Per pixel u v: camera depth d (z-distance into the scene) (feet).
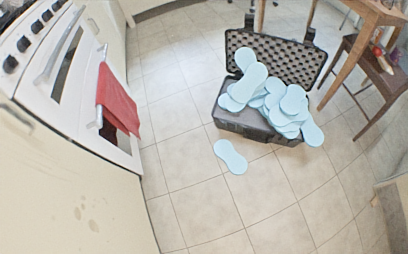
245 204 2.443
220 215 2.417
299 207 2.255
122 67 3.388
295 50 2.077
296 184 2.442
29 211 0.507
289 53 2.176
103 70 1.843
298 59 2.236
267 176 2.595
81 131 1.359
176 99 3.568
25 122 0.630
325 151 2.592
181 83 3.762
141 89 3.868
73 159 1.138
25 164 0.614
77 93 1.446
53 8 1.033
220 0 5.746
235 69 2.968
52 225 0.633
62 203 0.819
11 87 0.583
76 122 1.315
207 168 2.808
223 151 2.858
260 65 2.355
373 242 1.468
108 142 1.836
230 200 2.509
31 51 0.796
